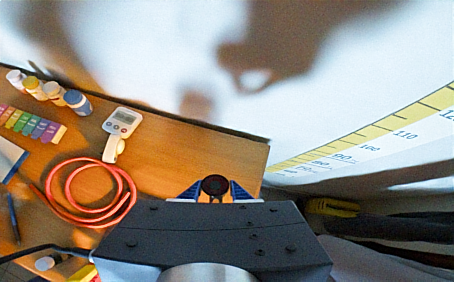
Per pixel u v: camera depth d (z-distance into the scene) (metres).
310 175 0.718
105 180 0.391
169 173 0.416
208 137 0.475
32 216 0.320
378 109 0.271
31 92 0.441
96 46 0.336
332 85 0.261
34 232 0.301
